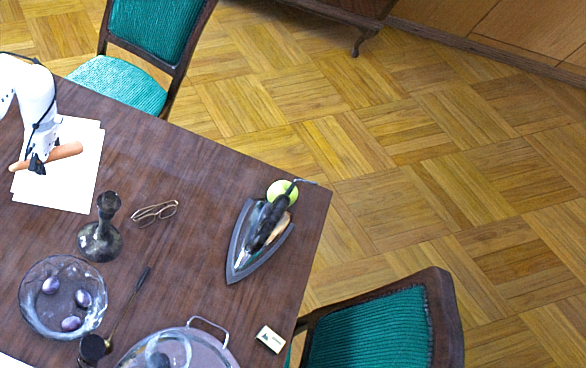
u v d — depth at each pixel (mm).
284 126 2409
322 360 1141
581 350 1831
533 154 2354
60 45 2694
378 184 2230
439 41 2795
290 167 2270
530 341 1844
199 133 2369
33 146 985
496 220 2139
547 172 2295
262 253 1121
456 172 2280
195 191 1268
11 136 1353
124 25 1817
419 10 2744
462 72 2662
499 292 1951
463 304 1919
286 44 2750
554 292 1958
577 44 2495
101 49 1982
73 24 2796
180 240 1187
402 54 2730
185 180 1287
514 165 2313
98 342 902
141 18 1756
